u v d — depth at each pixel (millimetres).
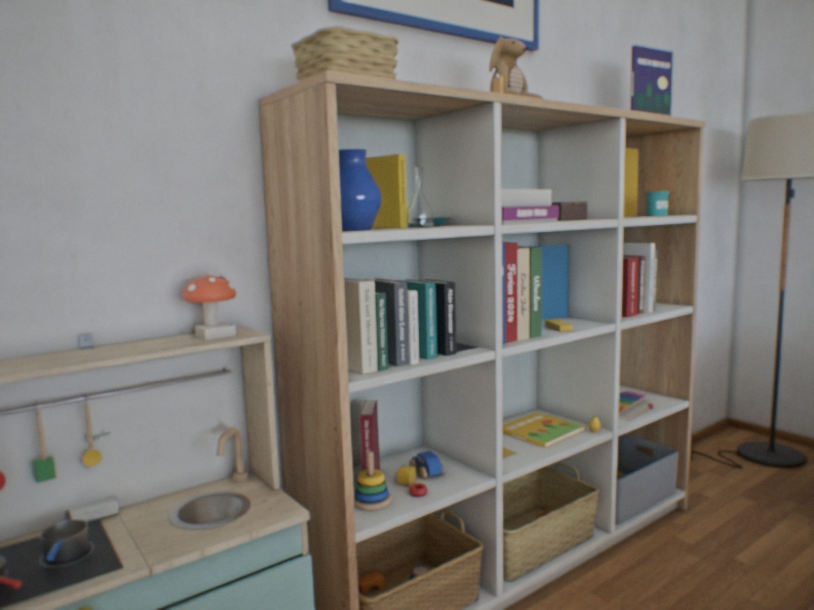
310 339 1408
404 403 1855
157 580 1162
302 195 1359
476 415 1694
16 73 1189
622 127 1830
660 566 1964
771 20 2819
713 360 3045
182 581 1193
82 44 1252
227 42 1431
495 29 1907
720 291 3013
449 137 1653
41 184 1235
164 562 1152
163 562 1153
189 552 1185
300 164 1350
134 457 1389
